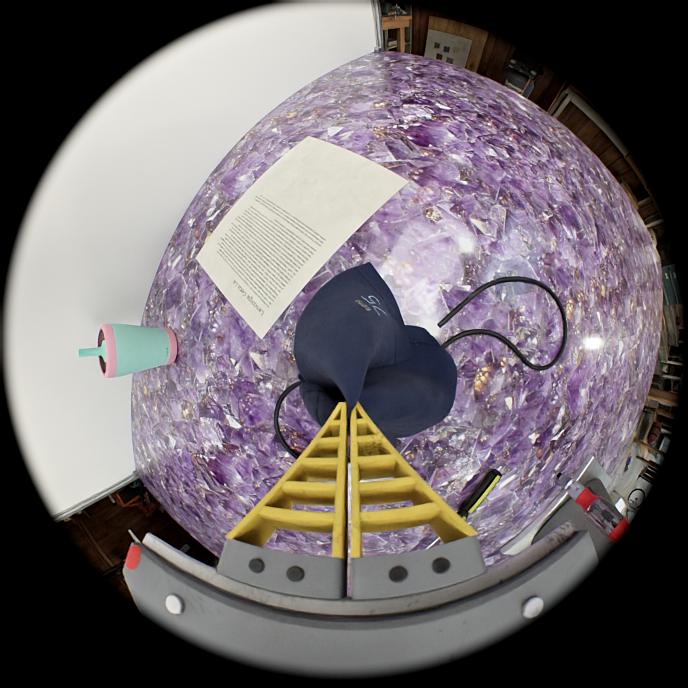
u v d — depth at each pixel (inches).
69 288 4.30
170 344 10.13
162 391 11.52
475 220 7.57
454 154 7.42
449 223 7.84
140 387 12.37
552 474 6.70
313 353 5.42
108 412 10.06
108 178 3.55
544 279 6.94
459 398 8.07
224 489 10.85
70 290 4.43
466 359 7.98
